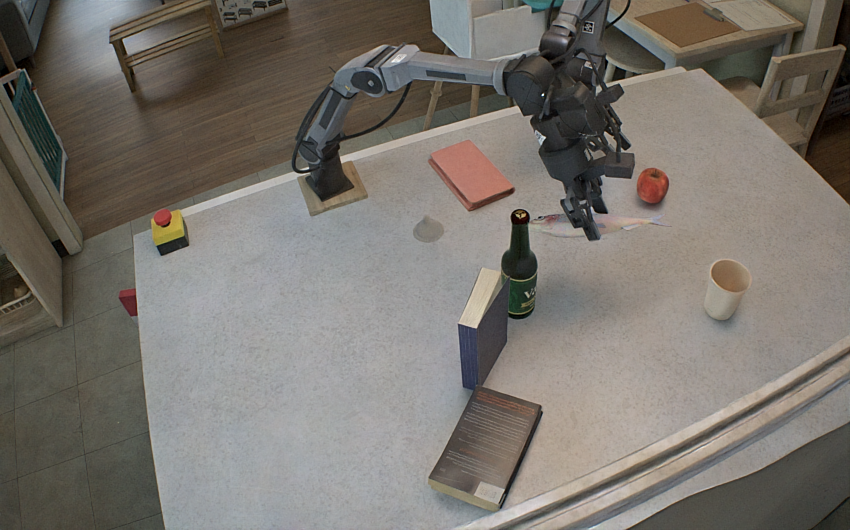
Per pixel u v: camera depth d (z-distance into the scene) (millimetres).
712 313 1092
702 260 1190
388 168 1446
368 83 1061
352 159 1485
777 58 1607
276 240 1333
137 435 1985
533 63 915
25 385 2150
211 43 3710
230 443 1034
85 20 4399
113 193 2837
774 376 1006
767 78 1653
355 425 1040
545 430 1000
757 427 277
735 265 1069
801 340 1044
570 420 1007
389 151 1486
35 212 2382
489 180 1359
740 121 1465
